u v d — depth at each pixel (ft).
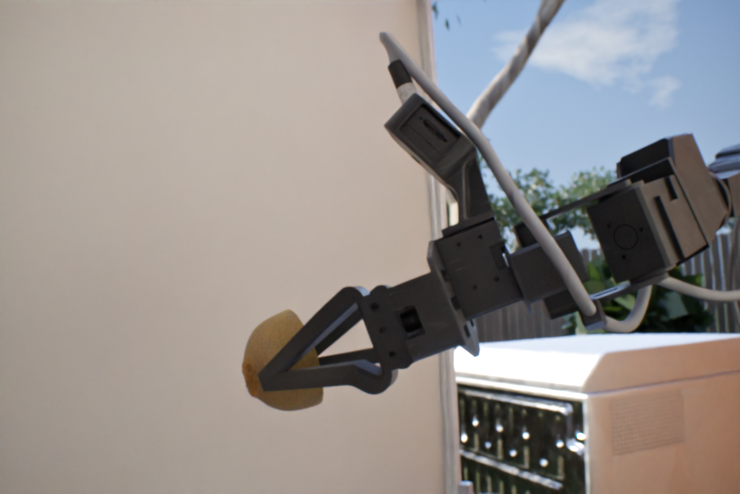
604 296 1.083
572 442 4.843
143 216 1.690
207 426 1.825
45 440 1.359
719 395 5.066
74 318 1.467
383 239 2.932
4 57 1.348
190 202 1.855
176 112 1.833
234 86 2.080
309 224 2.403
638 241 1.060
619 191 1.073
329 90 2.625
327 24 2.660
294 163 2.352
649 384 4.891
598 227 1.108
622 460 4.659
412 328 1.023
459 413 6.527
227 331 1.945
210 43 1.989
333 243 2.543
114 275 1.586
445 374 3.368
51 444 1.372
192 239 1.849
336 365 1.064
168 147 1.794
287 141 2.324
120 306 1.593
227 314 1.953
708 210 1.194
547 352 5.418
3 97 1.342
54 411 1.390
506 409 5.689
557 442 4.978
